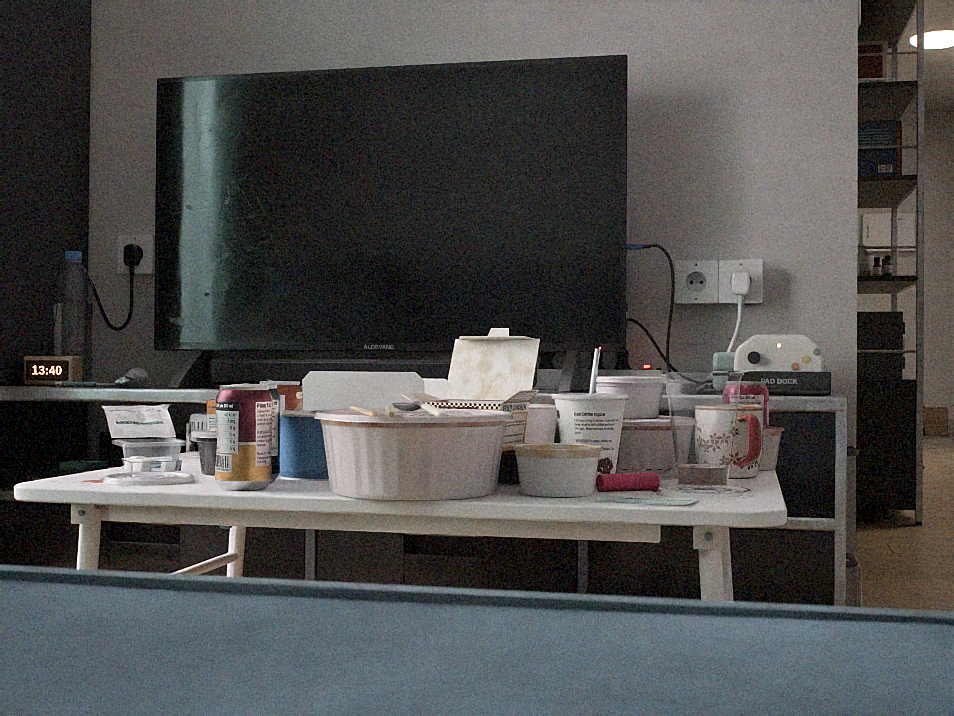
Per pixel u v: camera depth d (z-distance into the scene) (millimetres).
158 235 2434
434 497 1291
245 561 2108
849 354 2267
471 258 2290
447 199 2301
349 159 2345
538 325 2261
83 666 200
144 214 2589
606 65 2235
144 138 2590
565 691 183
